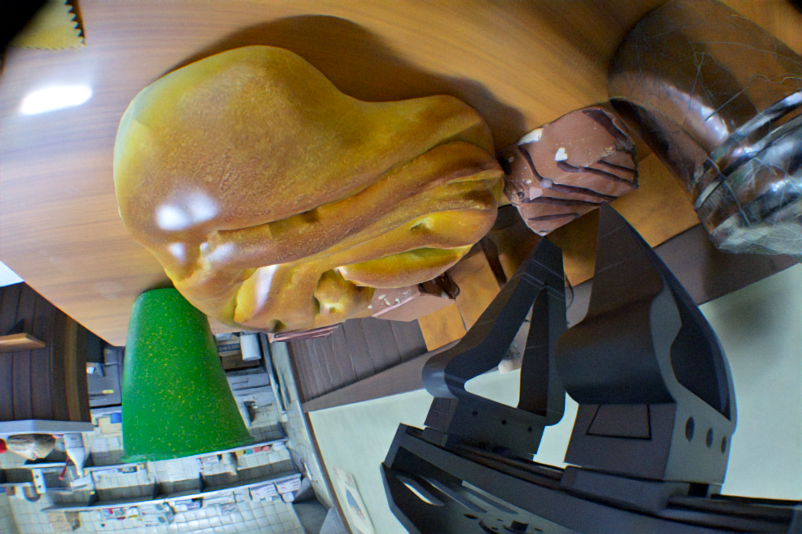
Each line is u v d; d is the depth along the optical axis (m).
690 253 0.125
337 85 0.068
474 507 0.086
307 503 1.632
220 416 0.132
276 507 2.023
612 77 0.074
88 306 0.120
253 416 2.273
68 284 0.095
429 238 0.103
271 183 0.057
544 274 0.110
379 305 0.234
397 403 0.476
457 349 0.104
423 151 0.075
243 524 1.816
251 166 0.052
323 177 0.063
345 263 0.100
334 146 0.061
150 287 0.134
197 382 0.130
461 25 0.055
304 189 0.062
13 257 0.057
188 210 0.053
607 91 0.084
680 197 0.124
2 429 0.301
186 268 0.070
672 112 0.059
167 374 0.120
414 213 0.085
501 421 0.098
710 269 0.117
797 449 0.078
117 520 1.255
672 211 0.130
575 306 0.193
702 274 0.121
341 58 0.059
